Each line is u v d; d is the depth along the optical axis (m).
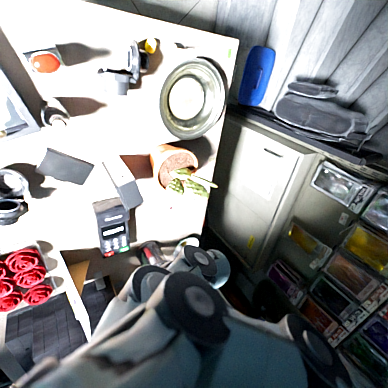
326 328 1.142
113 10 0.364
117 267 0.696
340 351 1.106
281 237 1.428
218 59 0.513
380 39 1.266
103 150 0.478
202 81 0.516
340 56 1.330
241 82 1.298
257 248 1.495
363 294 0.960
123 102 0.448
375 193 0.899
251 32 1.346
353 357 1.095
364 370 1.062
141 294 0.052
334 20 1.239
